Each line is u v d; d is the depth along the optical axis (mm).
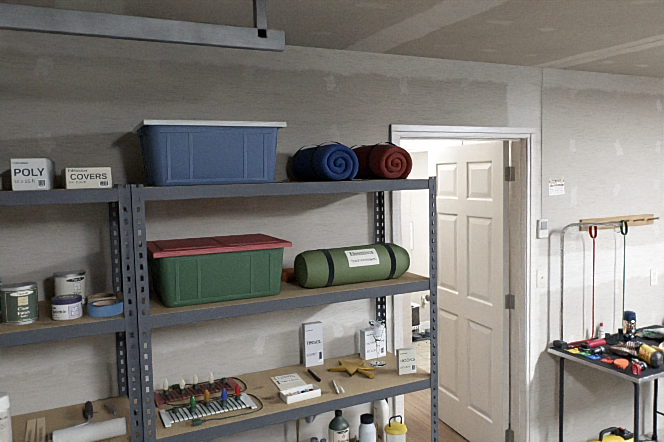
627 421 3728
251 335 2510
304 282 2178
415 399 4489
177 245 2031
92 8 1902
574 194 3374
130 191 1802
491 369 3496
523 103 3148
